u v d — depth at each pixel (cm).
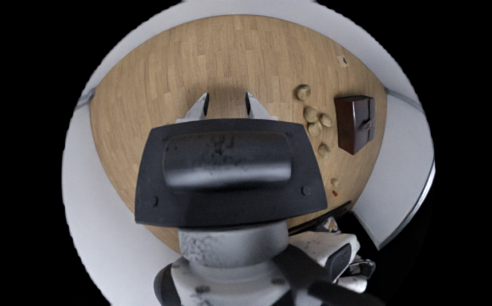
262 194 6.1
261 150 5.2
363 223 73.3
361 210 80.5
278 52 18.2
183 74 18.0
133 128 20.8
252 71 21.4
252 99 10.8
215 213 5.4
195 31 9.7
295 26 10.6
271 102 27.3
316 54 17.8
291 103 28.1
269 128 7.7
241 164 5.0
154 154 5.8
